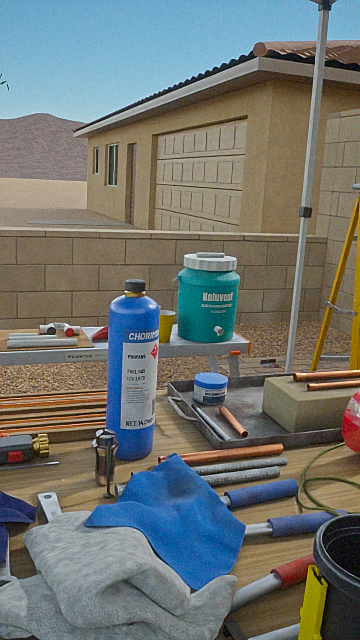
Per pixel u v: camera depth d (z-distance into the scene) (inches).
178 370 138.59
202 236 176.40
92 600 17.02
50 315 167.08
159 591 18.60
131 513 25.32
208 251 178.49
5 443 31.47
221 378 42.00
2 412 36.73
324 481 31.52
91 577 17.96
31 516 26.57
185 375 134.74
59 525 24.13
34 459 32.19
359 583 15.63
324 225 192.86
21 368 132.94
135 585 18.78
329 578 16.37
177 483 28.76
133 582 18.73
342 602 16.33
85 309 170.13
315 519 26.47
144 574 18.58
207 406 41.07
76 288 167.66
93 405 38.69
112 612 17.07
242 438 36.16
